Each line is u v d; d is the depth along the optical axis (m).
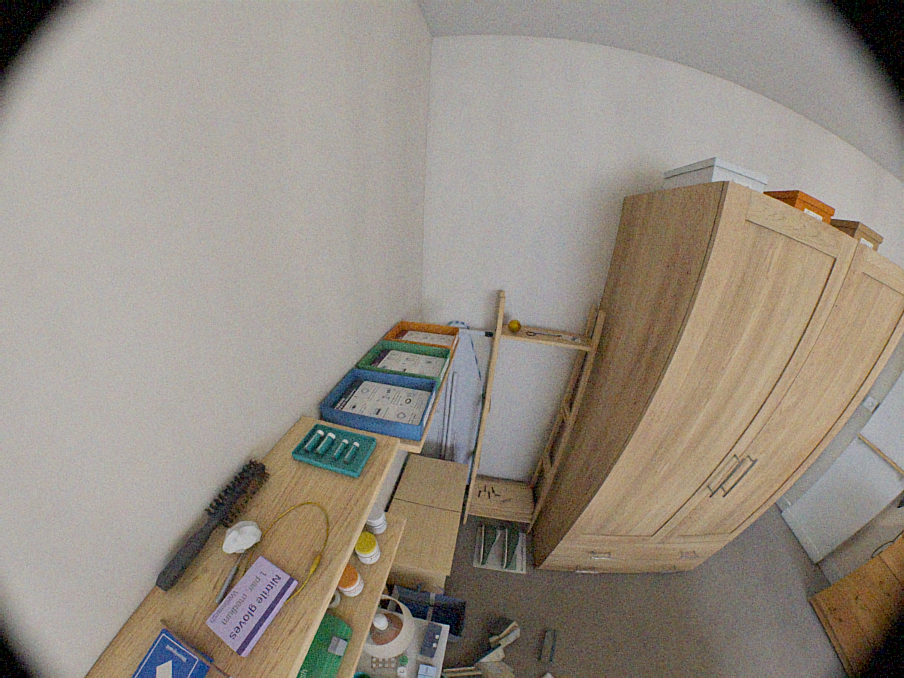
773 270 0.438
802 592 0.781
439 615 1.113
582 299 1.170
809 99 0.395
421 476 1.314
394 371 0.698
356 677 0.535
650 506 0.900
